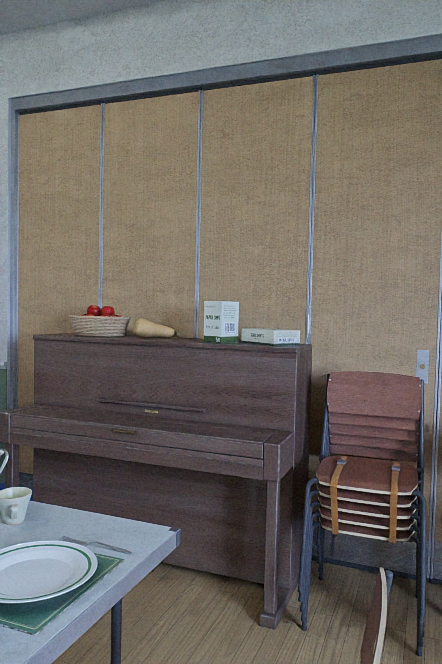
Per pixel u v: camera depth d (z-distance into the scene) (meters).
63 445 2.529
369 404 2.397
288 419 2.390
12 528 1.375
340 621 2.266
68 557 1.190
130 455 2.399
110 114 3.136
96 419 2.536
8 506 1.377
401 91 2.558
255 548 2.467
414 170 2.550
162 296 3.055
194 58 2.883
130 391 2.677
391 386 2.376
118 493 2.723
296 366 2.369
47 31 3.217
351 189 2.658
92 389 2.757
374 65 2.606
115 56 3.056
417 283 2.563
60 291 3.307
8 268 3.396
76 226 3.248
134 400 2.670
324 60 2.656
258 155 2.823
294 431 2.383
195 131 2.947
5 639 0.922
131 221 3.110
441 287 2.523
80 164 3.222
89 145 3.195
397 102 2.566
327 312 2.722
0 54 3.350
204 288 2.960
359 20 2.571
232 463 2.224
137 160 3.082
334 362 2.718
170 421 2.530
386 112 2.586
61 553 1.204
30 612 0.996
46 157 3.309
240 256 2.878
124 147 3.110
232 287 2.901
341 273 2.690
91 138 3.188
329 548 2.759
